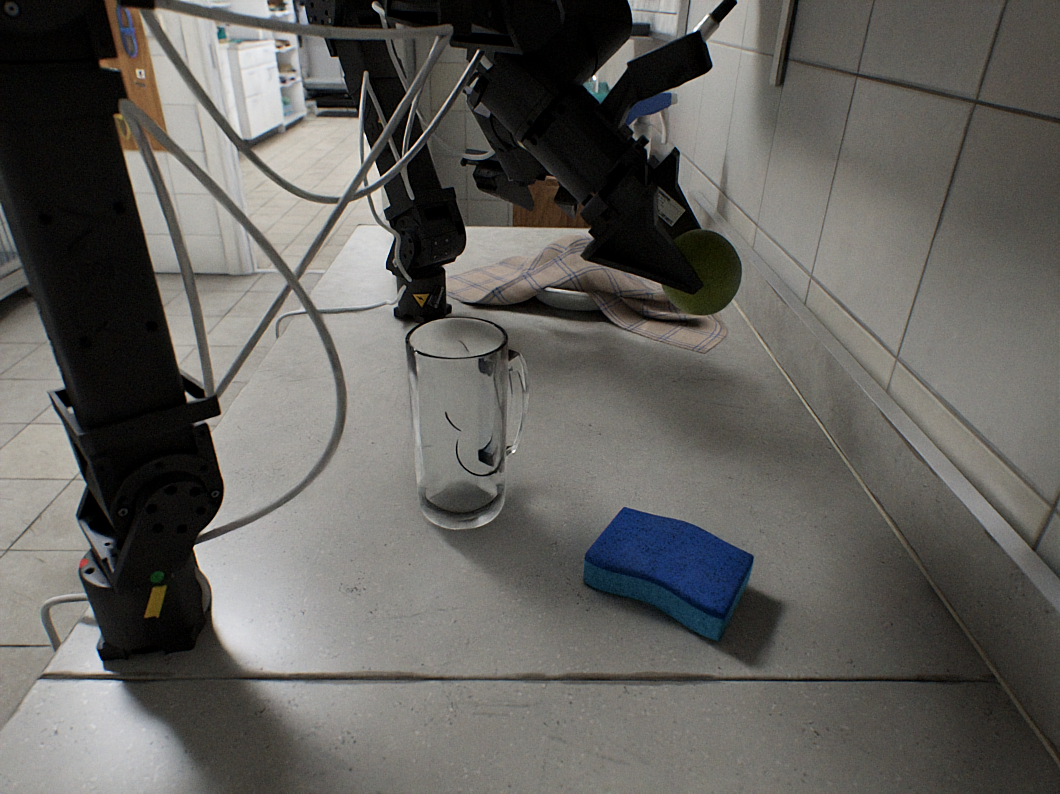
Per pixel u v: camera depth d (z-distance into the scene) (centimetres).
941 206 53.4
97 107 30.6
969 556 46.5
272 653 43.7
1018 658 41.9
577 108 47.1
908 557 52.7
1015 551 42.8
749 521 55.9
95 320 34.1
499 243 117.7
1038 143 43.5
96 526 43.3
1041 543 42.8
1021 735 40.0
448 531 54.0
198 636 44.7
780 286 82.3
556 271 91.3
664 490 59.2
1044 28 43.1
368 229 122.9
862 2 66.1
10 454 217.4
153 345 36.4
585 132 47.2
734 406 71.9
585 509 56.8
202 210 343.9
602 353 82.0
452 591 48.6
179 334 295.8
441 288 87.5
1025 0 44.8
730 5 43.2
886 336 61.0
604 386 75.0
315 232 426.3
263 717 39.8
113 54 30.5
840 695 42.0
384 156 81.0
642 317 91.1
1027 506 44.1
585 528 54.7
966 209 50.4
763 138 92.1
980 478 48.5
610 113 48.2
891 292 60.3
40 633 157.6
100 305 34.0
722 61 111.1
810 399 71.7
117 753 37.7
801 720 40.5
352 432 65.9
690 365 79.8
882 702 41.6
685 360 80.9
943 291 53.0
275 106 693.4
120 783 36.3
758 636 45.8
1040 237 43.3
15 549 180.8
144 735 38.7
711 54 117.5
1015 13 45.7
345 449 63.4
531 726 39.7
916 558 52.3
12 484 204.3
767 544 53.6
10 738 38.3
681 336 86.4
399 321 88.6
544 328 87.8
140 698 40.7
